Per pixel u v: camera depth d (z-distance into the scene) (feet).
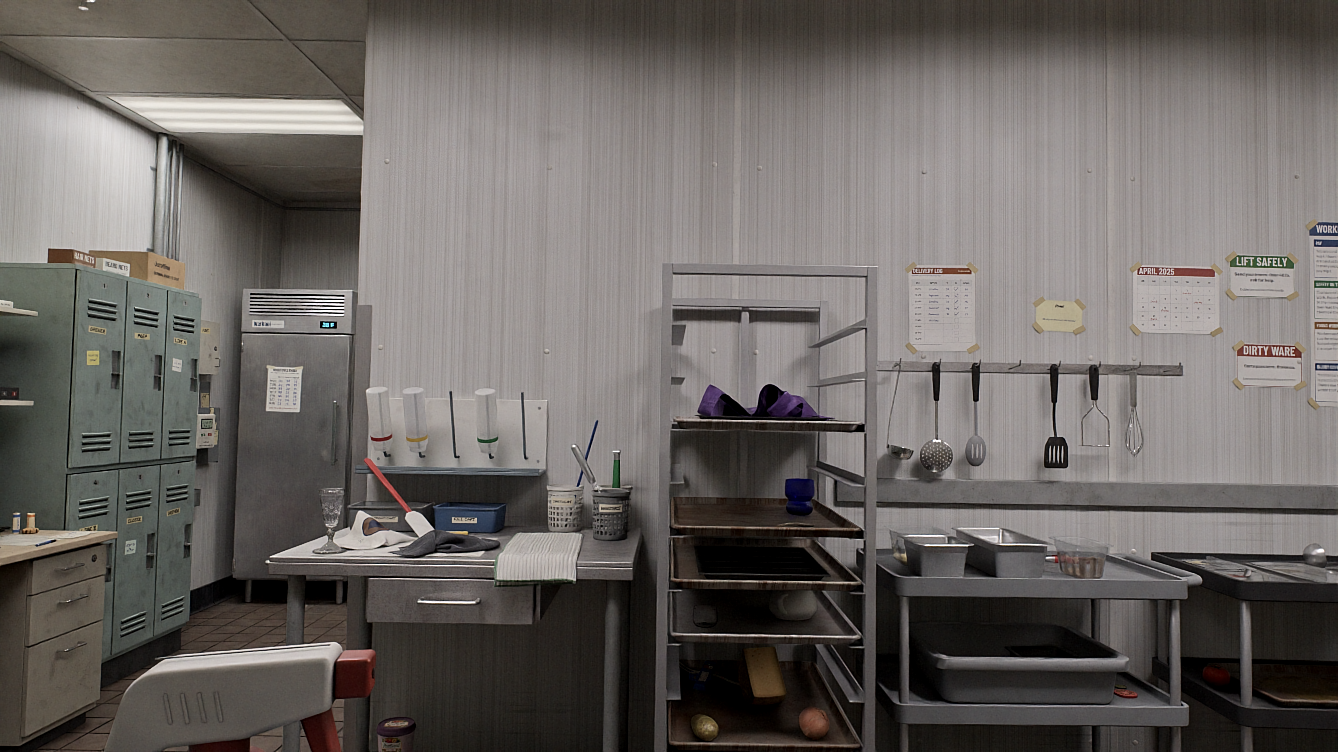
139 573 12.837
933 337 8.910
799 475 8.850
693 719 6.883
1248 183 8.989
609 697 6.844
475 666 8.761
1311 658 8.780
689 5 9.059
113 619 12.251
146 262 13.209
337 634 15.241
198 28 10.906
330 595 18.310
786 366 8.898
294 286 20.127
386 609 6.779
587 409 8.875
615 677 6.857
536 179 8.976
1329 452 8.871
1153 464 8.862
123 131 14.312
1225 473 8.859
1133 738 8.742
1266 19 9.064
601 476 8.846
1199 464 8.863
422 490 8.836
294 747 6.841
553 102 9.012
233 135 15.225
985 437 8.870
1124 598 7.190
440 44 9.036
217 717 1.070
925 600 8.798
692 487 8.843
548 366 8.893
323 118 14.267
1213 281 8.940
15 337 11.398
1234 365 8.907
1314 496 8.792
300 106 13.706
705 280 8.935
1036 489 8.790
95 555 10.800
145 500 12.952
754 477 8.848
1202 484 8.796
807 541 8.669
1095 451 8.866
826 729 6.732
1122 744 8.740
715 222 8.961
